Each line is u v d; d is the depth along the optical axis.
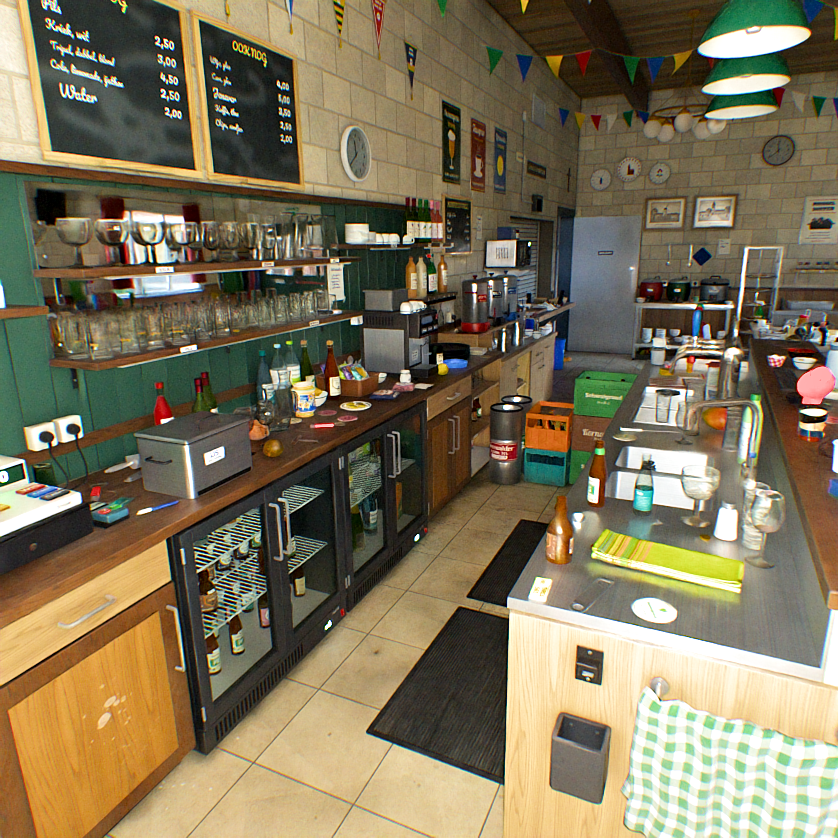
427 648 2.703
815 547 1.307
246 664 2.406
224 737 2.200
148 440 2.072
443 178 4.982
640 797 1.347
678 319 9.352
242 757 2.145
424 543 3.659
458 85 5.078
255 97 2.924
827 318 8.541
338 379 3.342
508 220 6.638
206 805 1.960
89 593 1.647
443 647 2.703
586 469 2.275
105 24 2.197
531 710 1.496
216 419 2.240
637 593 1.468
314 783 2.034
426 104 4.586
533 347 5.703
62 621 1.583
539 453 4.476
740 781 1.219
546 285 8.722
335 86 3.518
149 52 2.373
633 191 9.184
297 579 2.832
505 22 5.936
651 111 8.824
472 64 5.303
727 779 1.243
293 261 2.910
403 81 4.233
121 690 1.772
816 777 1.154
